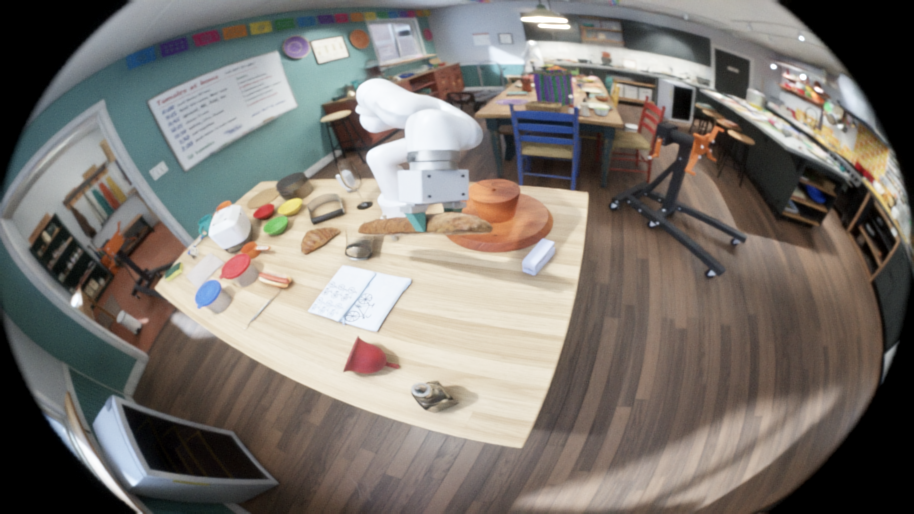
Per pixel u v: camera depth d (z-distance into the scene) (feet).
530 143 6.934
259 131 7.735
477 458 3.284
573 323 4.860
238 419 3.854
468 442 3.528
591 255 5.913
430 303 2.322
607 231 6.349
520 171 7.206
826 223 4.922
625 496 2.151
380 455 3.424
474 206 2.719
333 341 2.151
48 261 4.237
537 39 12.352
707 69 9.814
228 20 3.793
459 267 2.554
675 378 3.622
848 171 3.292
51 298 1.966
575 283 2.264
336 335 2.191
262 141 8.021
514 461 3.159
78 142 4.543
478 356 1.937
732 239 5.302
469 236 2.688
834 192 3.471
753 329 3.731
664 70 11.599
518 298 2.246
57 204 4.493
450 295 2.354
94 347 3.134
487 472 3.059
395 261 2.705
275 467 3.080
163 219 5.547
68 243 5.398
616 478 2.509
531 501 2.494
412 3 9.542
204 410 3.921
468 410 1.641
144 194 4.739
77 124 1.751
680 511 1.402
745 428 2.285
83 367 2.494
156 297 6.831
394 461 3.330
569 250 2.524
